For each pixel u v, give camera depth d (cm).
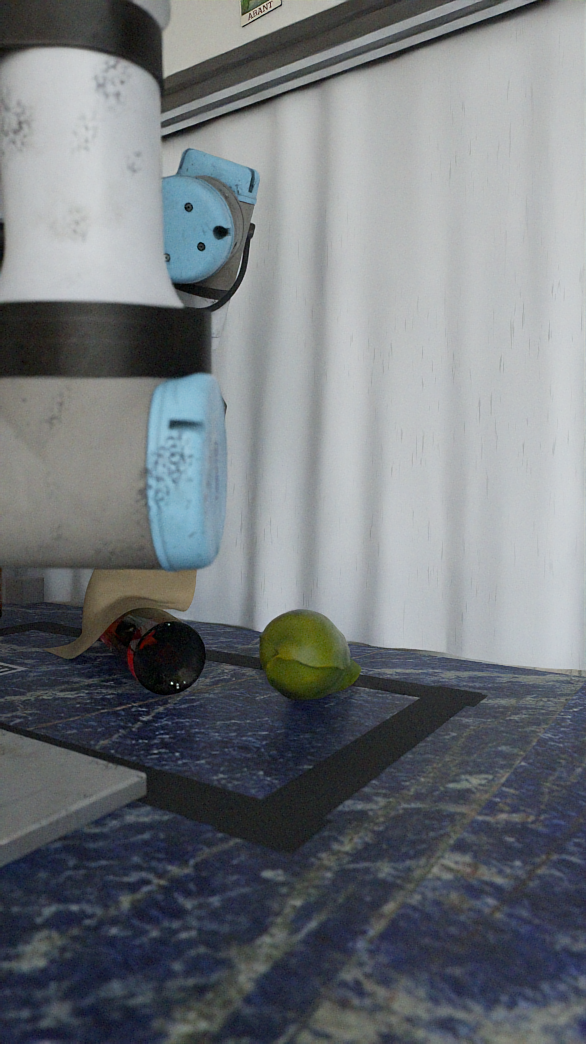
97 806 32.2
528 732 45.5
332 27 68.9
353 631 74.0
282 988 21.4
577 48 60.9
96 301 25.6
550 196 62.1
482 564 66.2
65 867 28.3
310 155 75.8
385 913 25.4
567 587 62.7
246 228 53.2
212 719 47.4
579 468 62.1
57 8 24.6
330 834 31.3
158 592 65.7
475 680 58.6
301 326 76.7
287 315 76.9
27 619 84.6
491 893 26.8
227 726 46.0
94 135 25.8
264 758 40.4
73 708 49.4
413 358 69.5
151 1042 19.3
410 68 69.2
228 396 82.0
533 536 63.4
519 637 64.1
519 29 63.8
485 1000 21.0
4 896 26.2
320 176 74.9
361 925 24.7
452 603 68.3
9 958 22.7
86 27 24.9
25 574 100.4
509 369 64.5
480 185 65.9
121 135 26.3
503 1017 20.4
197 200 41.7
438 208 68.0
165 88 79.8
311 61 70.4
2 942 23.5
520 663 64.1
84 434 26.4
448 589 68.7
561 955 23.2
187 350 28.2
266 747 42.2
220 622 83.7
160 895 26.4
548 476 62.6
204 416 27.5
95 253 26.4
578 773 38.8
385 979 21.9
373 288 72.1
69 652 65.7
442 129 67.6
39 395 26.1
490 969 22.4
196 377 28.4
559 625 62.9
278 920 24.9
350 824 32.3
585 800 35.3
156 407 26.9
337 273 73.3
